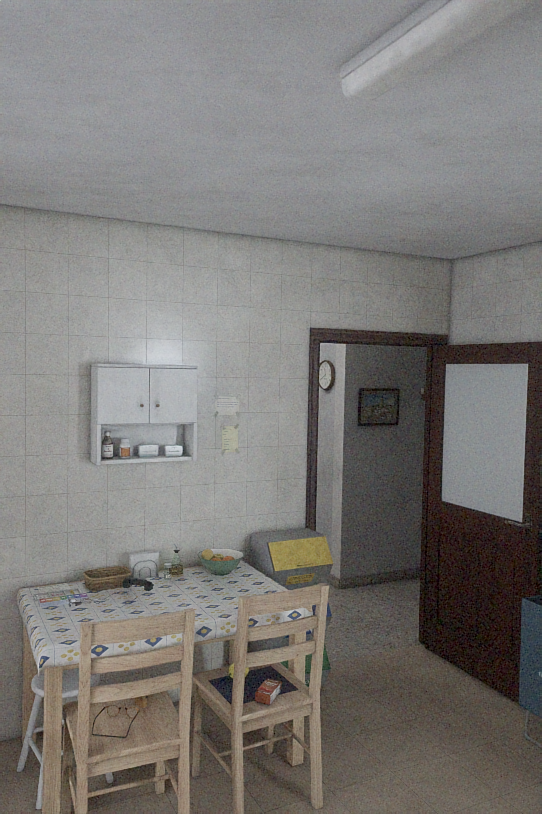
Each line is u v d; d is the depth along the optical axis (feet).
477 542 13.261
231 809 9.263
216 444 12.237
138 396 10.988
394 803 9.468
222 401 12.240
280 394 12.778
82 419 11.124
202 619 9.479
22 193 9.697
